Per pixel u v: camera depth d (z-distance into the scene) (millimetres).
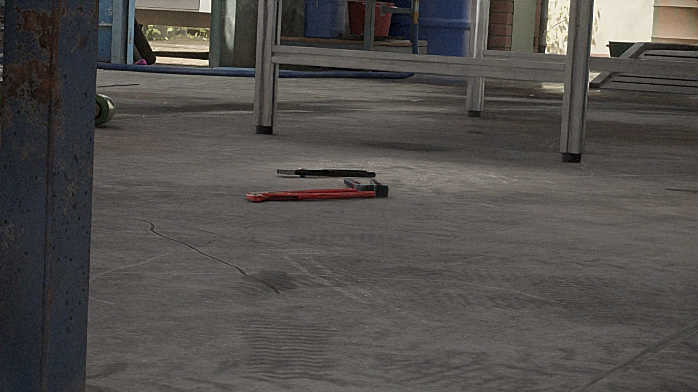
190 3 9879
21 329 947
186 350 1379
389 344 1452
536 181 3109
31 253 940
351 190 2670
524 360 1414
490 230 2314
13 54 935
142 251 1931
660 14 15106
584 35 3576
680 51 9420
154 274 1767
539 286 1830
